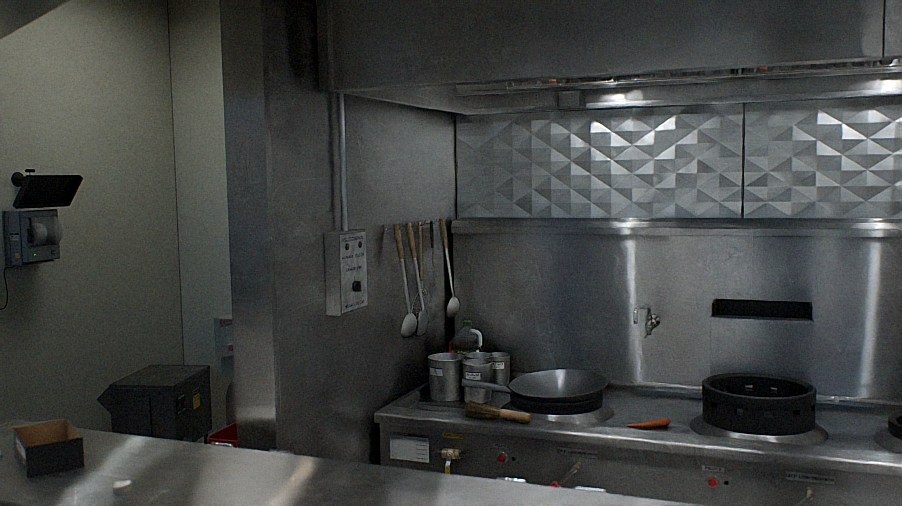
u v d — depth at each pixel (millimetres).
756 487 2881
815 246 3521
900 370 3446
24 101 3607
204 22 4349
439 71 2707
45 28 3702
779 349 3460
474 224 4057
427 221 3875
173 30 4425
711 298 3695
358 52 2806
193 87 4411
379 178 3419
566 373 3692
